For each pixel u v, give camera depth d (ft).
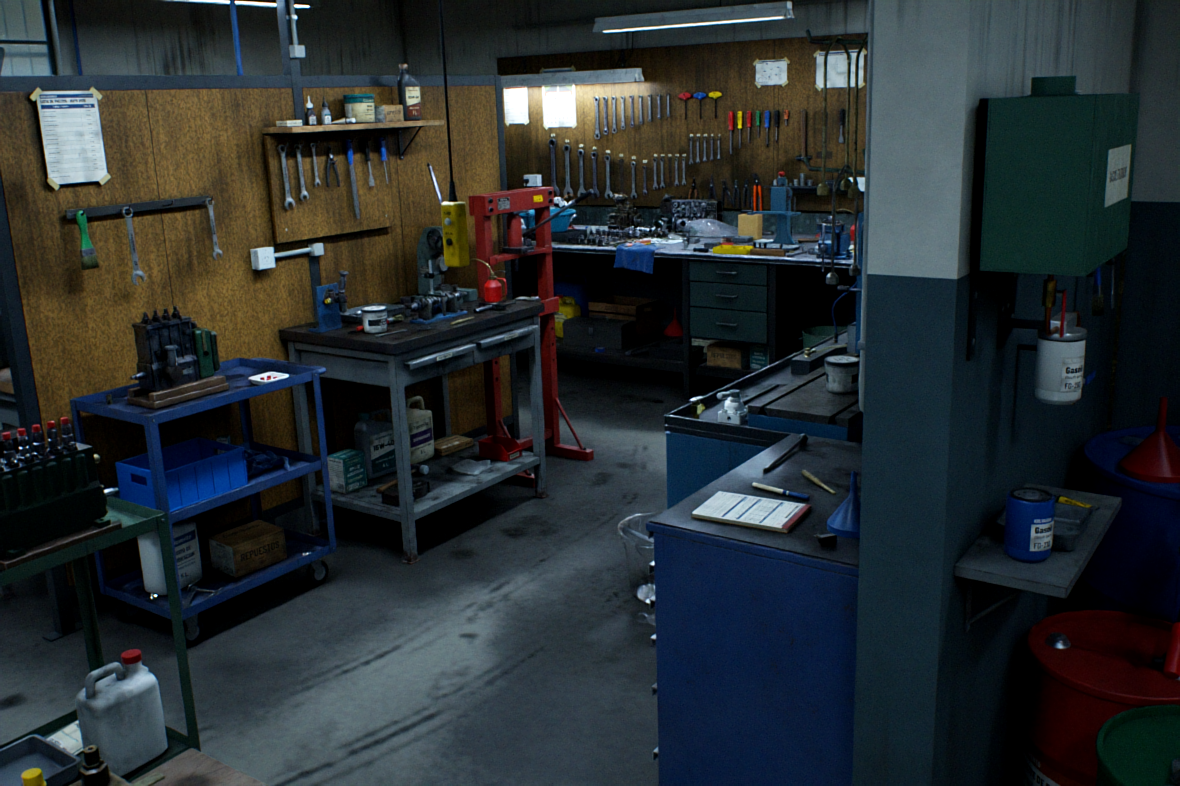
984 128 5.765
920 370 6.006
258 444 14.158
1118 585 8.343
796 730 7.167
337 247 15.366
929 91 5.644
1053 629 8.071
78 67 20.907
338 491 15.179
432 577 13.884
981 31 5.644
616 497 16.477
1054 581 6.113
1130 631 7.996
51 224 11.955
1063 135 5.433
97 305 12.509
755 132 22.934
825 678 6.951
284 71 14.427
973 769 7.391
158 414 11.453
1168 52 9.004
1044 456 8.087
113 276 12.630
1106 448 8.989
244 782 4.419
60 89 11.867
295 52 14.237
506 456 16.199
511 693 11.064
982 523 6.813
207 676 11.608
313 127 14.027
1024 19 6.290
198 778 4.456
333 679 11.459
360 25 26.759
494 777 9.680
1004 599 6.576
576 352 23.404
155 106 12.816
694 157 23.881
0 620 13.086
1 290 11.646
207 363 12.613
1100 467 8.391
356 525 15.727
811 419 9.900
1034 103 5.476
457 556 14.510
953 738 6.846
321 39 25.827
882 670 6.557
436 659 11.804
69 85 11.945
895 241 5.924
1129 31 8.936
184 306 13.451
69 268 12.183
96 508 8.596
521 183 26.730
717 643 7.374
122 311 12.774
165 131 12.961
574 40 25.086
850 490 7.152
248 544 13.095
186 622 12.149
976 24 5.561
